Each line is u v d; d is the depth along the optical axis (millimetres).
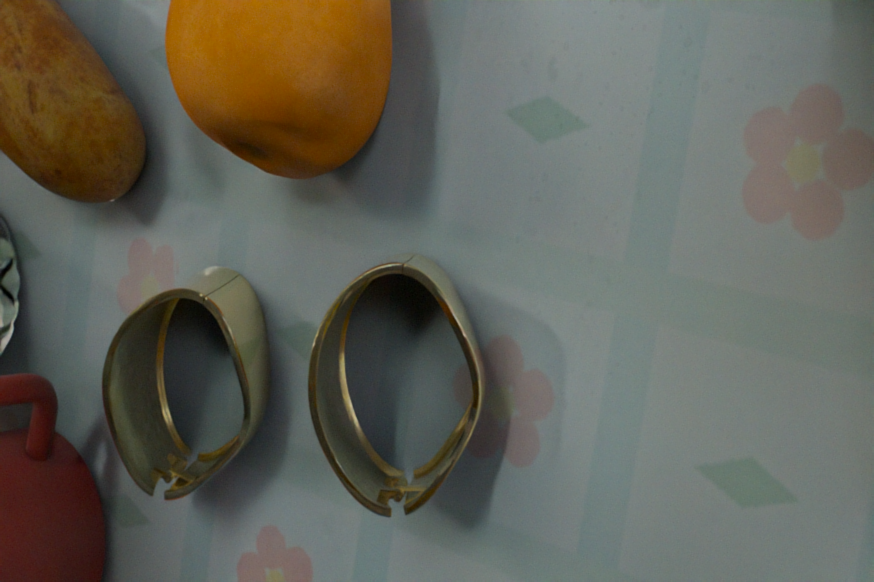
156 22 310
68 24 293
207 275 289
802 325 219
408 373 269
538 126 248
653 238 235
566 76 245
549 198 247
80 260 329
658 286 235
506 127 253
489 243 256
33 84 274
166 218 310
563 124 245
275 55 214
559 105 246
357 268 276
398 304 270
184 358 308
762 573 224
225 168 298
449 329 262
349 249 277
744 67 224
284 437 290
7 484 292
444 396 263
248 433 274
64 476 314
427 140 264
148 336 291
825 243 216
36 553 292
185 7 222
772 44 221
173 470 287
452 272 261
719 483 229
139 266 316
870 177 212
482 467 258
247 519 297
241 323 272
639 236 236
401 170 268
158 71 310
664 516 235
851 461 215
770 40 221
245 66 215
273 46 214
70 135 279
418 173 266
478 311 258
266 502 293
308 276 284
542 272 249
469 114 258
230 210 297
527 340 251
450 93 260
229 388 299
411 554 269
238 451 275
